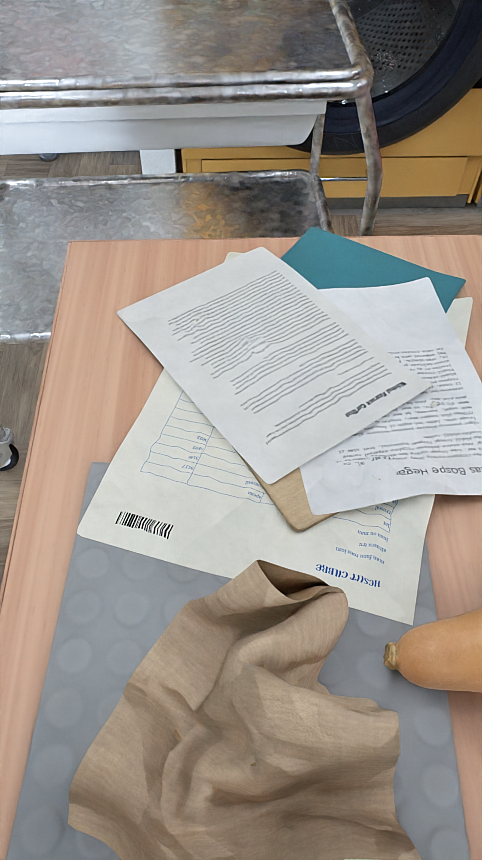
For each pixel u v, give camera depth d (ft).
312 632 1.082
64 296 1.798
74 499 1.416
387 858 0.898
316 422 1.513
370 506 1.392
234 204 4.257
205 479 1.429
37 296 3.725
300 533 1.353
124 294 1.804
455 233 6.077
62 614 1.249
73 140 2.871
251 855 0.973
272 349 1.644
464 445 1.484
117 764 1.024
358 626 1.239
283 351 1.642
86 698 1.159
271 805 1.057
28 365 5.068
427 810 1.059
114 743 1.034
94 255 1.903
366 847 0.913
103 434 1.520
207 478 1.430
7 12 2.958
